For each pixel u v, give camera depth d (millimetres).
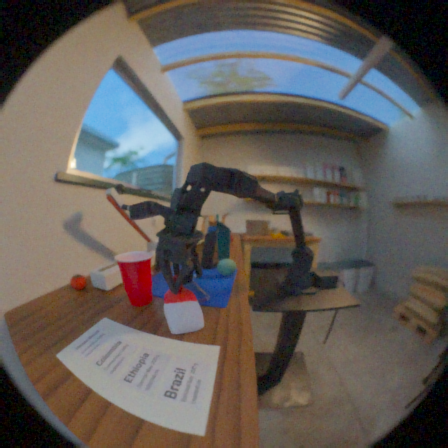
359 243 2030
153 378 117
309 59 476
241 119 1642
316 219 2078
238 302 341
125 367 121
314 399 418
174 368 142
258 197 337
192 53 534
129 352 151
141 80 485
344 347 786
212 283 446
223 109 1393
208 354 177
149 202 225
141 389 94
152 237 632
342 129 1509
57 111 139
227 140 2066
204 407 87
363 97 669
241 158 2083
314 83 786
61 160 246
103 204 499
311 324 1246
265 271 815
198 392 108
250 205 2151
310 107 1211
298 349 944
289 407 414
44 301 167
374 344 632
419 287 542
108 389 73
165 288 395
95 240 461
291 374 690
